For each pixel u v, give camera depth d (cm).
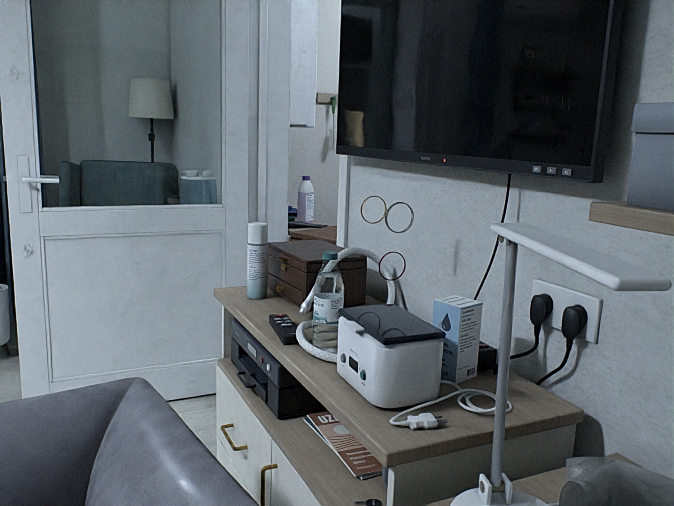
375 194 175.6
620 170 101.0
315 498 116.5
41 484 110.7
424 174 152.6
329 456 127.7
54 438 114.7
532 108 109.9
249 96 276.9
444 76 133.0
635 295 99.7
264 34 273.2
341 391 110.1
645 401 99.1
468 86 125.8
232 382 165.6
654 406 97.6
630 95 98.5
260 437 145.5
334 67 387.2
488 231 131.8
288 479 129.3
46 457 112.5
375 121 161.2
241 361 166.6
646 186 74.6
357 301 163.5
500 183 127.5
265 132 282.1
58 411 118.6
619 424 103.9
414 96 144.0
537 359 120.6
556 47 104.1
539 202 117.8
